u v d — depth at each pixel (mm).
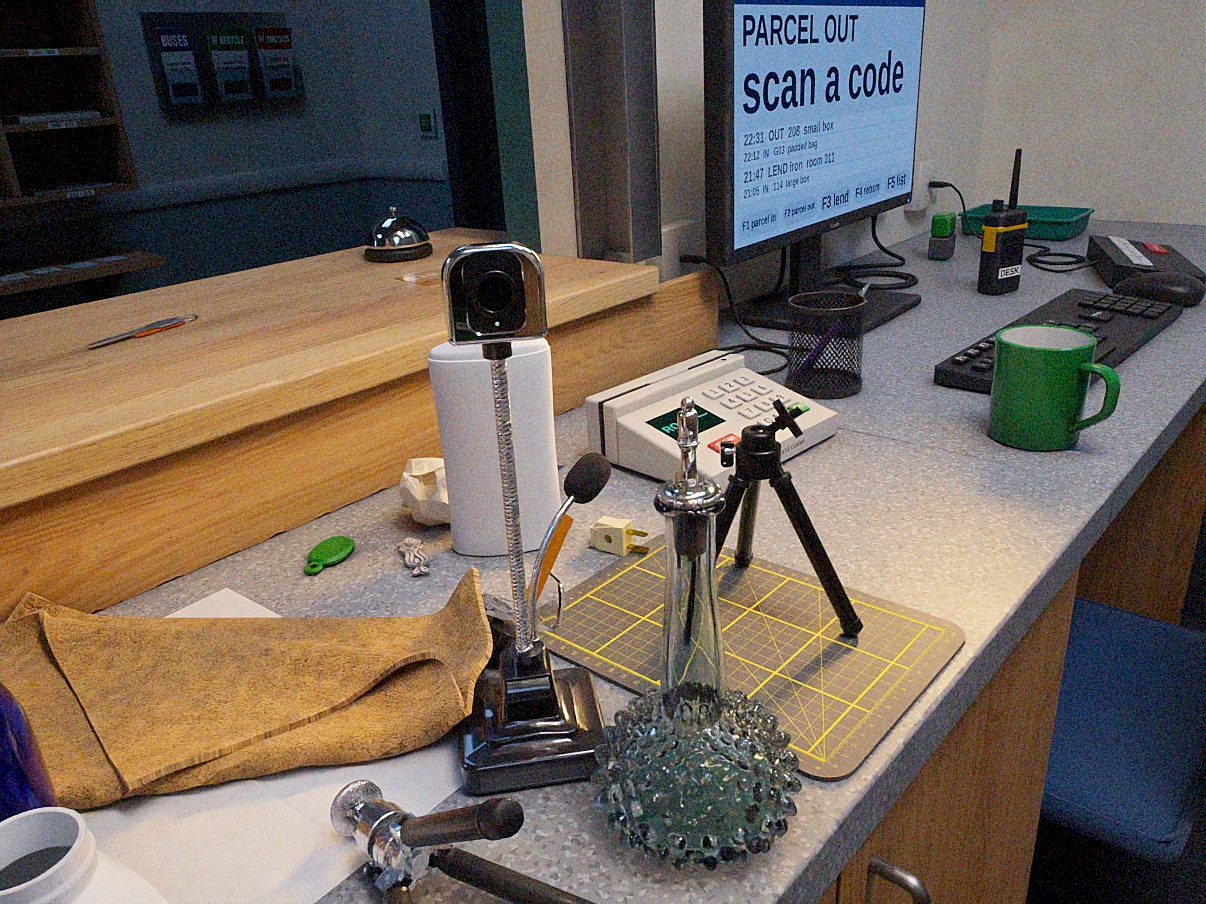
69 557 647
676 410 858
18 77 2539
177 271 2980
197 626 637
